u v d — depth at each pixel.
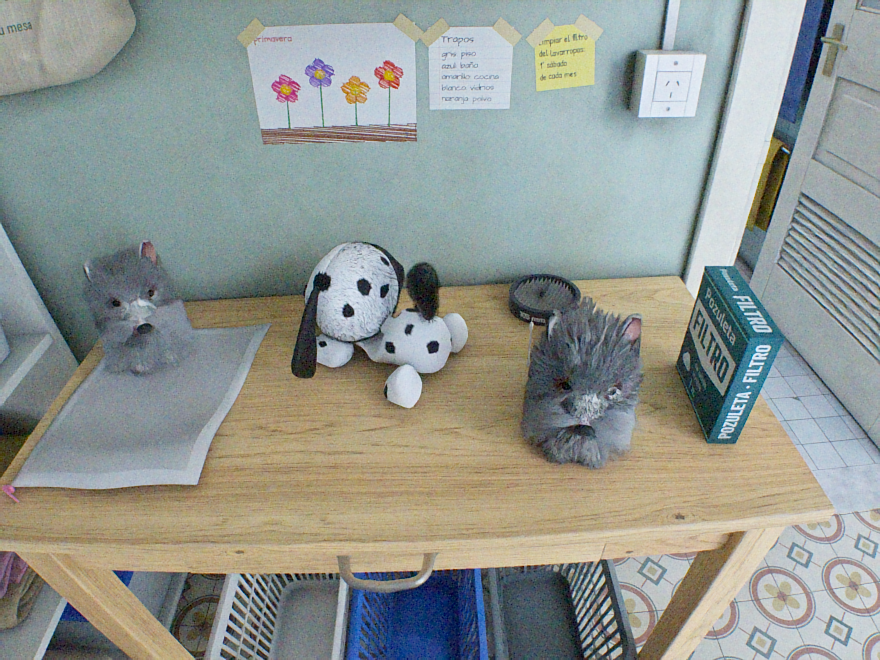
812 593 1.142
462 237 0.789
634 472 0.532
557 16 0.603
